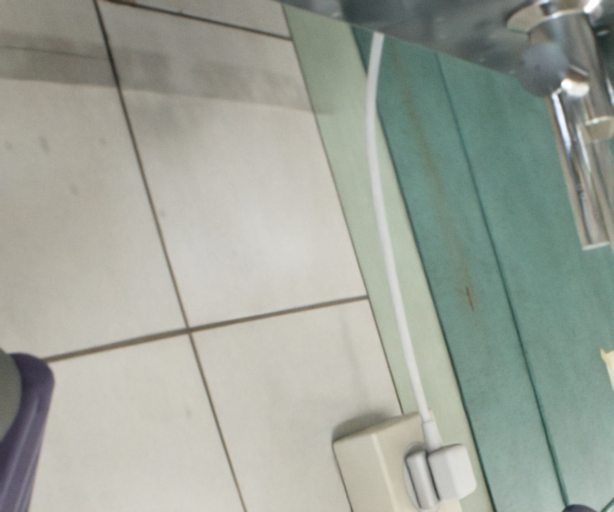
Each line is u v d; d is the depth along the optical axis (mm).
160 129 513
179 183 521
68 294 439
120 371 462
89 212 458
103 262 462
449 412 781
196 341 516
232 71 580
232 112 574
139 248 486
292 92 638
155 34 519
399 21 341
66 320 436
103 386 451
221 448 520
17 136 421
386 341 713
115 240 471
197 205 532
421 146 815
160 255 500
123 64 492
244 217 570
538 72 338
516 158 1039
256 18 613
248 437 542
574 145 342
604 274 1246
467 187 905
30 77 432
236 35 590
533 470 916
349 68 733
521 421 918
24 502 58
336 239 658
